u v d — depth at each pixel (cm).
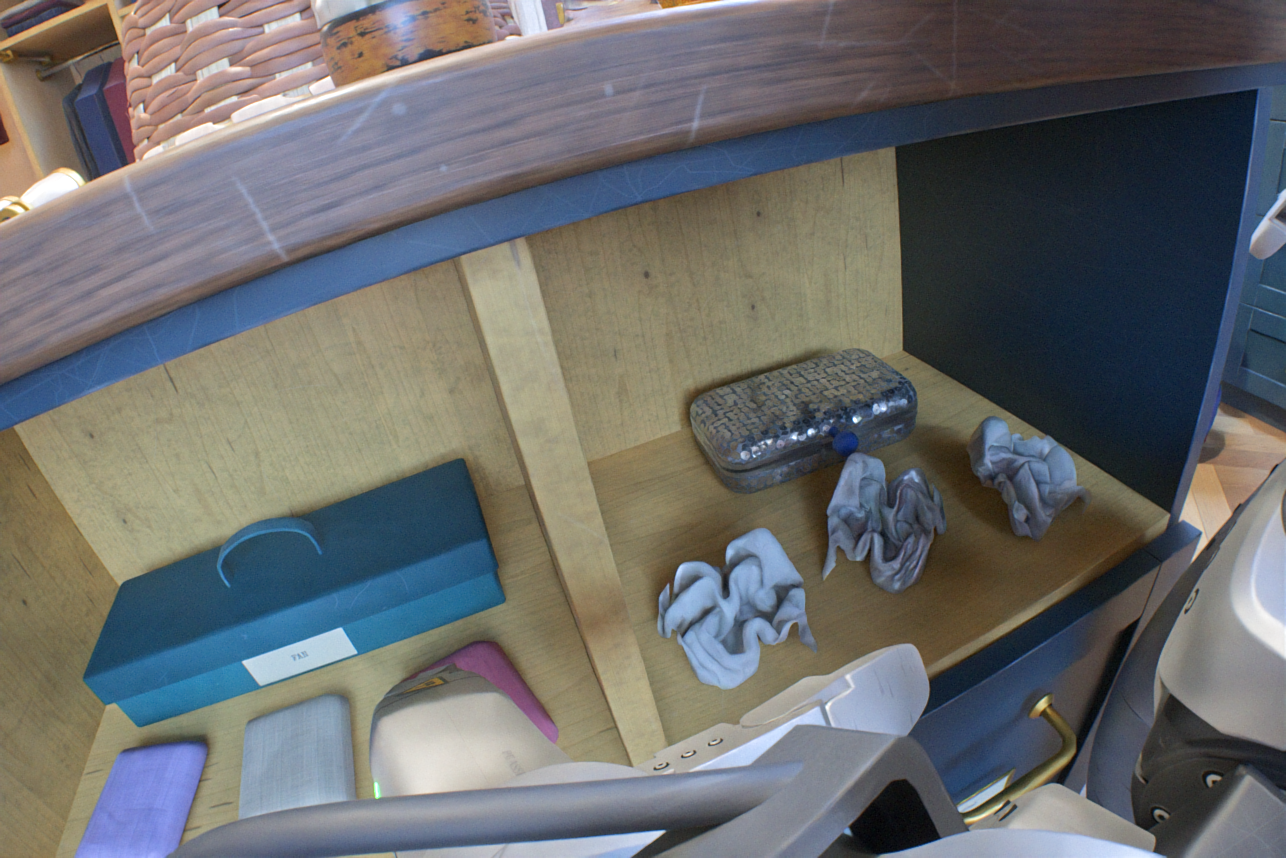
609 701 25.3
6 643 32.4
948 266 51.3
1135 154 31.1
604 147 12.7
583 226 47.6
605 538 21.6
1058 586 34.1
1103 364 38.6
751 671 34.4
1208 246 28.6
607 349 52.4
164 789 30.9
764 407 49.1
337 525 44.6
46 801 30.4
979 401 51.8
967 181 45.5
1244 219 26.2
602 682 24.6
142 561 47.3
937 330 55.6
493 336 17.5
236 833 5.6
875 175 52.8
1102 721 33.5
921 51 13.7
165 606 39.8
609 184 14.5
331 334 45.2
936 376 56.5
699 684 34.9
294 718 34.6
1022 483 38.0
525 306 17.4
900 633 34.6
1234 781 11.9
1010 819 15.2
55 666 36.2
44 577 38.3
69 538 42.6
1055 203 38.2
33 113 177.6
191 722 37.8
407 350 47.5
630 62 12.1
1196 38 16.0
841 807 5.1
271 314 13.4
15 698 31.4
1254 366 114.6
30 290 10.2
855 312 58.3
